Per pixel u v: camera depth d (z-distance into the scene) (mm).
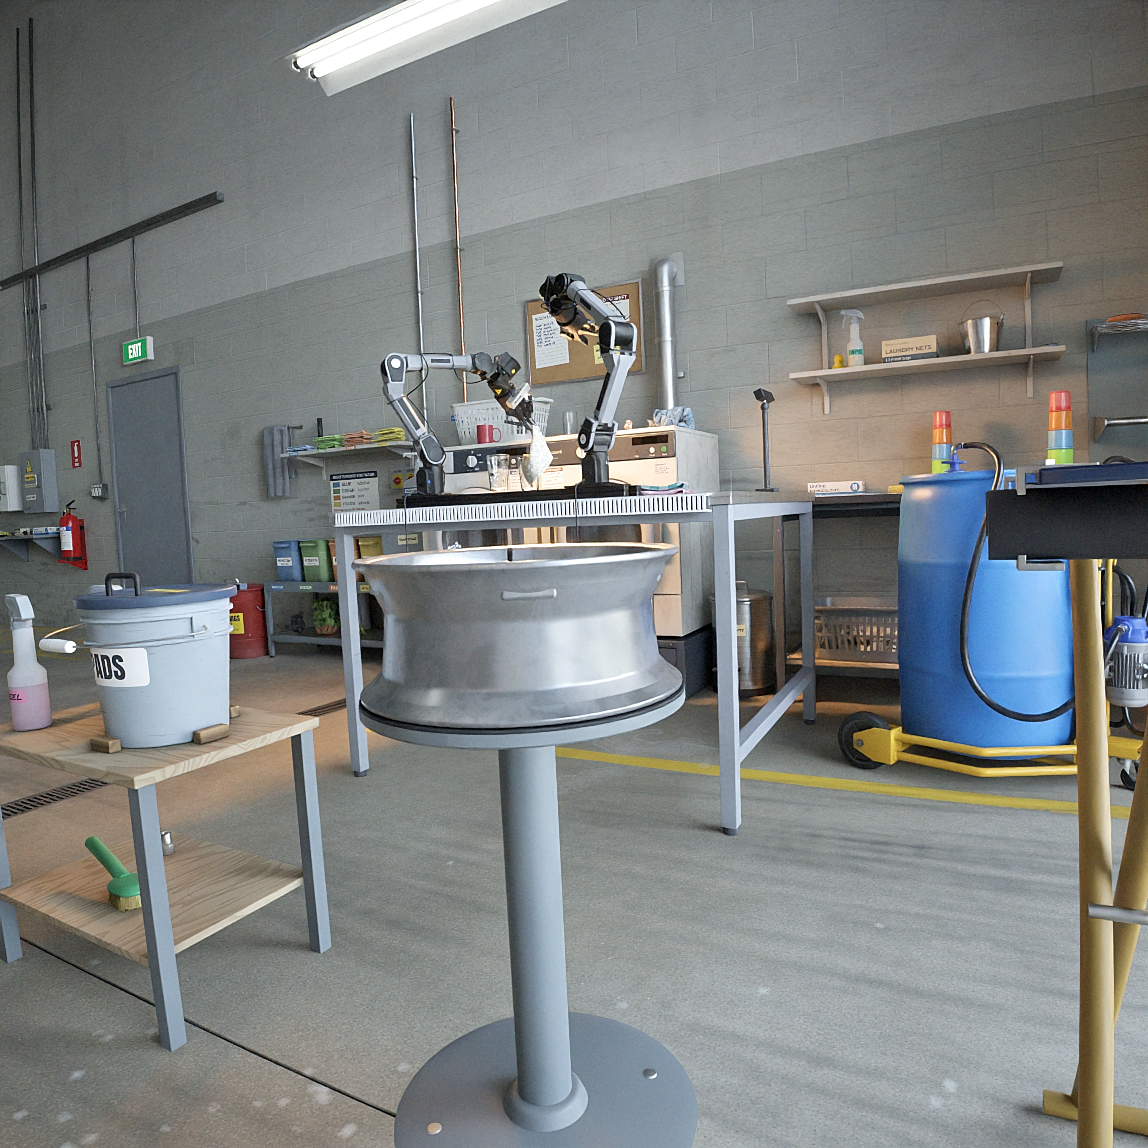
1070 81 3035
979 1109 1004
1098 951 690
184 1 5492
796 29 3526
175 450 5894
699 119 3784
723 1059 1145
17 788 2494
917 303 3401
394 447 4646
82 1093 1093
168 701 1299
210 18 5369
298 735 1452
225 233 5444
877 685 3468
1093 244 3060
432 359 2319
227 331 5508
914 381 3437
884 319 3472
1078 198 3068
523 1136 1001
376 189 4766
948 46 3236
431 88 4514
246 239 5346
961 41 3210
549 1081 1026
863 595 3622
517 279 4348
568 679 853
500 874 1803
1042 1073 1059
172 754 1258
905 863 1750
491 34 4292
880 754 2325
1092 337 3080
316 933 1481
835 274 3553
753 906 1601
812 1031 1196
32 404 6846
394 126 4663
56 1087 1104
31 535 6470
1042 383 3198
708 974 1369
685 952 1444
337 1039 1224
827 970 1358
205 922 1313
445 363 2338
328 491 5160
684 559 3393
